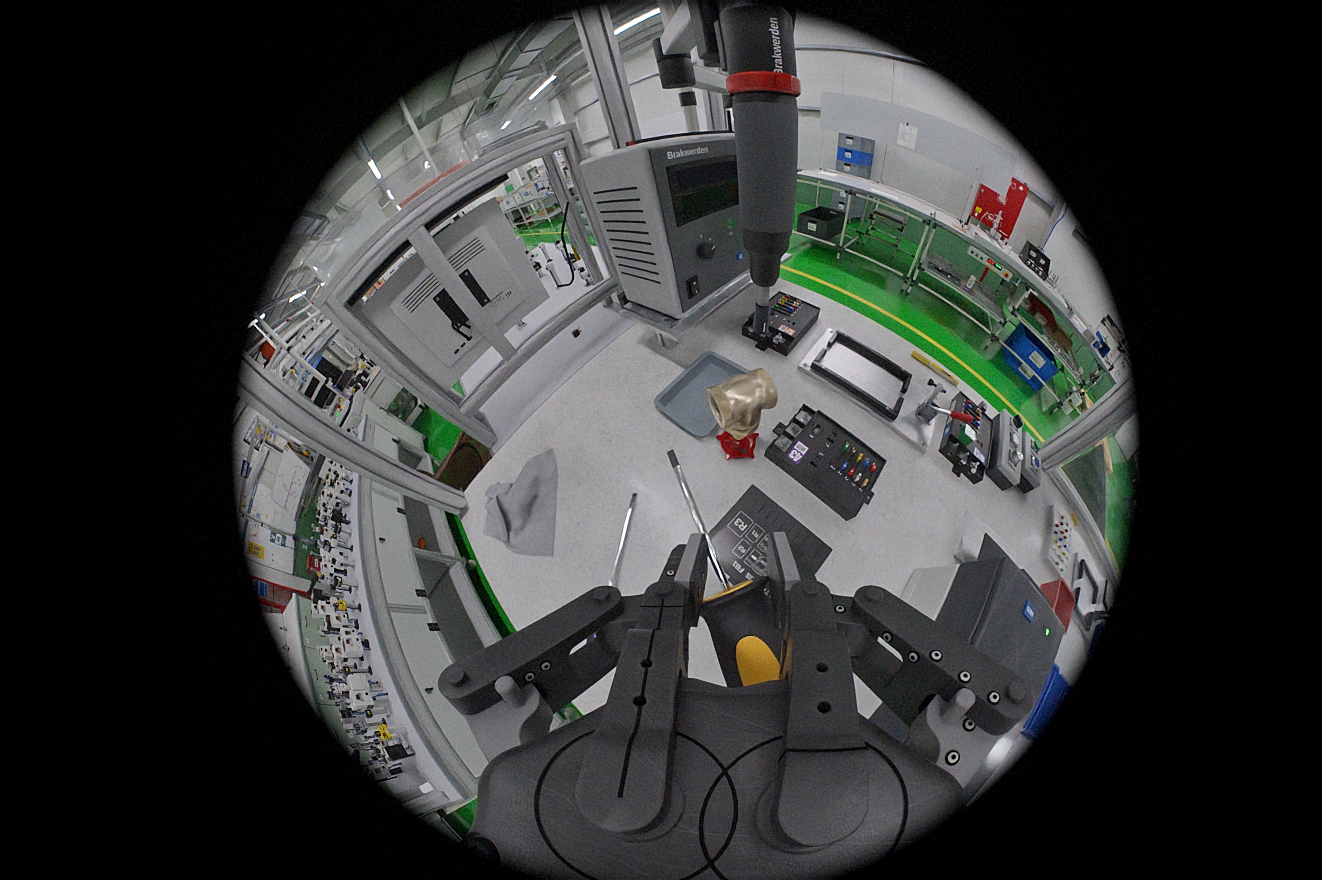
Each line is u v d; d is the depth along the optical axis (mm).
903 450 369
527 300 594
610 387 516
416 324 370
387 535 797
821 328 513
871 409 399
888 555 307
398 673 369
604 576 360
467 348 516
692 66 95
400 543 859
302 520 1568
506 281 494
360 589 480
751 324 513
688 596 77
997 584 119
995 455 295
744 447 402
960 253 2095
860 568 309
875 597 53
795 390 451
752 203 136
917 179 1739
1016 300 989
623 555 371
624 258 375
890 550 309
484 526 421
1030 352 1099
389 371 323
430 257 274
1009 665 72
